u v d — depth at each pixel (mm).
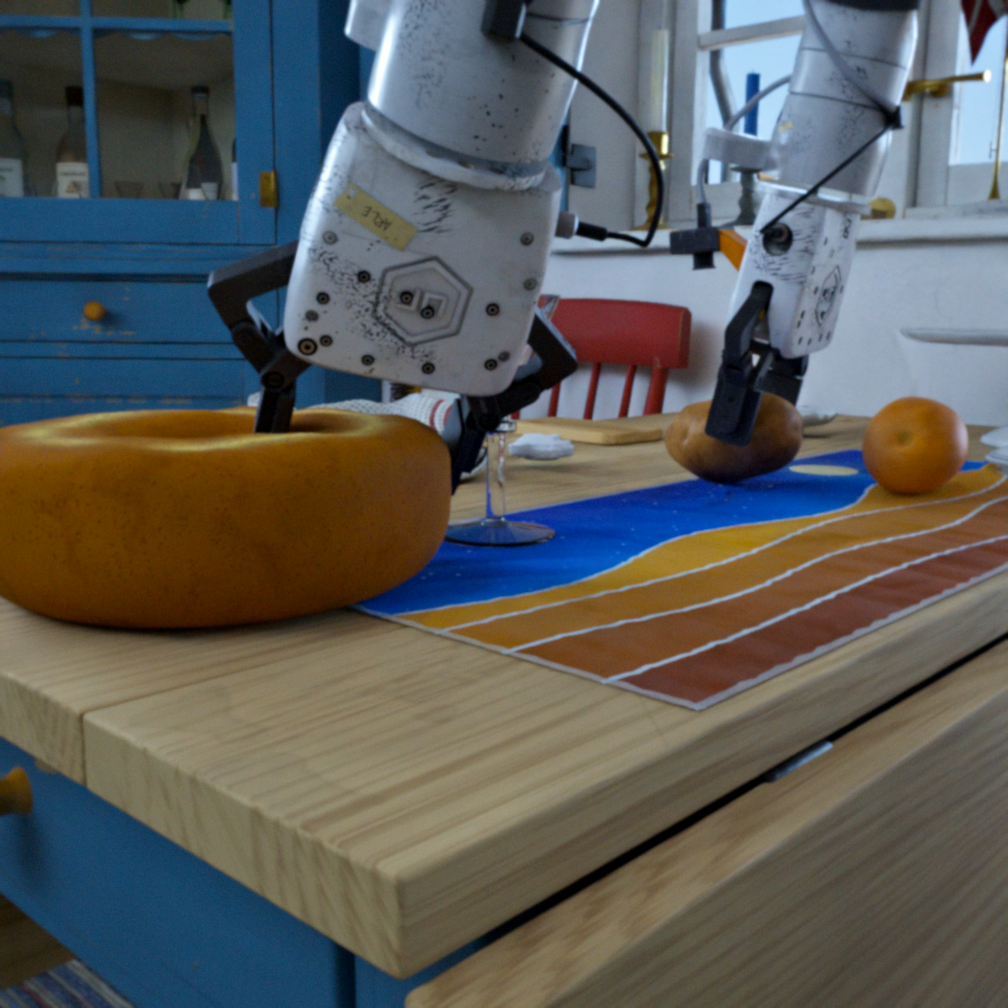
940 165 1485
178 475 393
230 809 289
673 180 1769
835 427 1224
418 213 425
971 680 466
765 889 318
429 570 530
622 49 1725
